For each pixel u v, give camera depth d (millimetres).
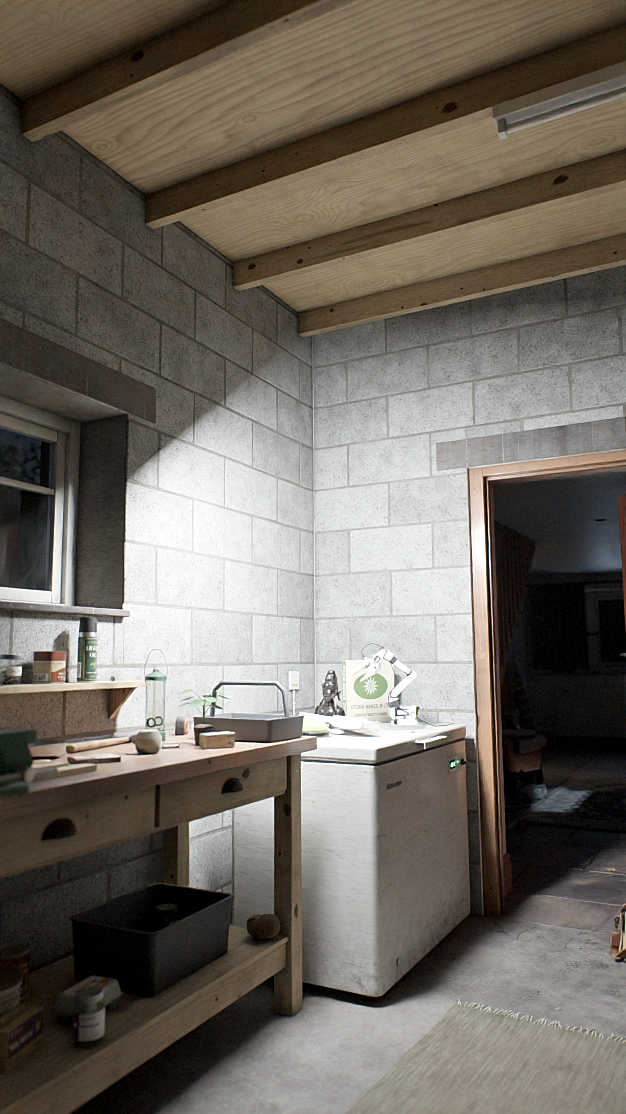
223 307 3560
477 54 2402
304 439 4155
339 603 4063
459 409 3869
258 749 2418
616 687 10137
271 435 3856
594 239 3471
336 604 4070
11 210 2516
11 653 2402
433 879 3120
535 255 3599
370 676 3422
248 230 3379
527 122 2408
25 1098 1656
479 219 3092
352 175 3000
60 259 2691
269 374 3876
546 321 3711
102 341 2845
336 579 4086
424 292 3844
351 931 2690
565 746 10316
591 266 3473
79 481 3028
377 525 4009
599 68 2307
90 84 2439
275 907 2642
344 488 4124
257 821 2909
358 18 2264
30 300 2561
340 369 4210
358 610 4008
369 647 3957
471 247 3532
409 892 2899
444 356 3936
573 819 5610
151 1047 2013
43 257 2624
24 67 2442
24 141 2584
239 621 3502
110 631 2783
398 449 4000
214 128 2729
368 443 4084
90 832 1862
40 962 2418
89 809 1864
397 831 2840
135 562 2922
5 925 2315
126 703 2830
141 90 2375
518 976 2885
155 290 3134
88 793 1789
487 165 2944
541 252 3580
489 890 3579
